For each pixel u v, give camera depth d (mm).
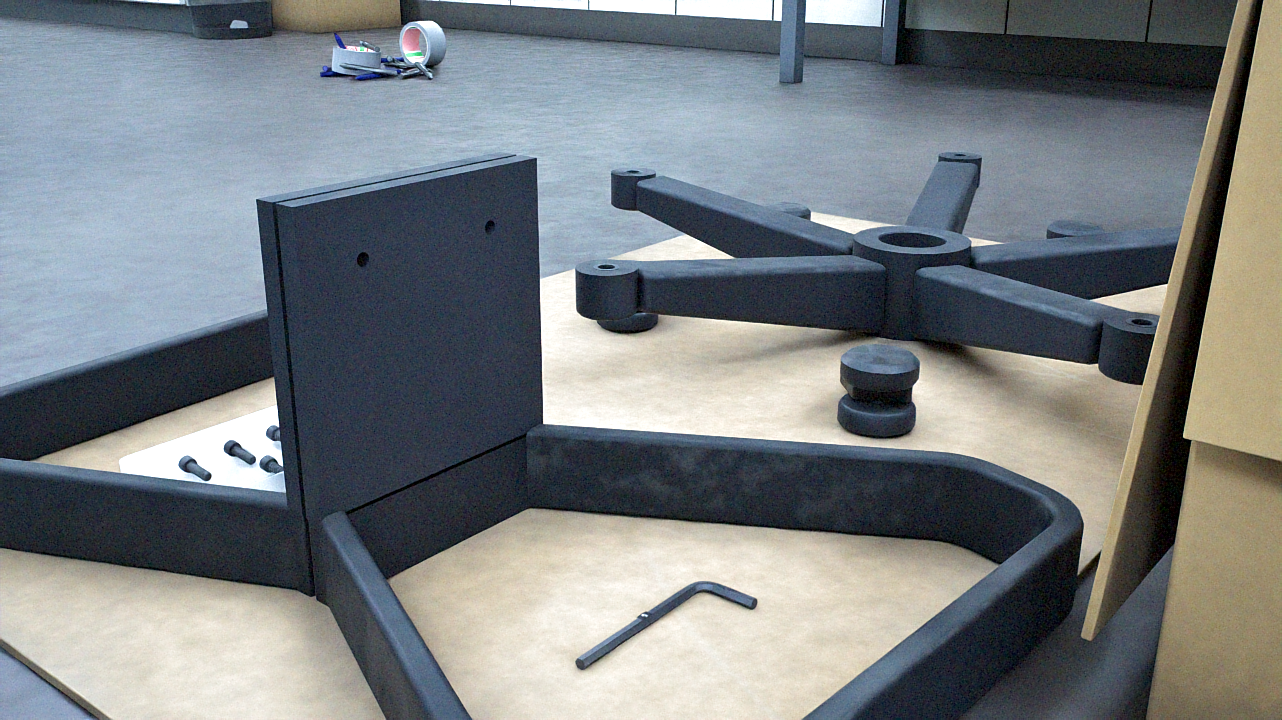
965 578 617
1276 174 412
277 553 598
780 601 596
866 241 977
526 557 637
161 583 611
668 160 1721
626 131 1957
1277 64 406
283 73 2687
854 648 558
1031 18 2681
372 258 563
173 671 540
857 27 2939
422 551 629
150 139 1879
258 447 769
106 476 615
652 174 1136
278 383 566
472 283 617
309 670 541
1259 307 423
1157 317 728
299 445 568
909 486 644
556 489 681
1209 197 449
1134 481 490
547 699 521
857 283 935
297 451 572
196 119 2068
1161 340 465
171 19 3683
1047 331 776
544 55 3052
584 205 1449
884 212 1417
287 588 607
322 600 590
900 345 955
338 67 2606
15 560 633
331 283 548
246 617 582
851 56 2968
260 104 2236
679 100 2294
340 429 570
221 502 596
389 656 477
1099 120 2072
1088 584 623
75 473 618
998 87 2480
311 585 596
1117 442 778
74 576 618
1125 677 547
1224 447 438
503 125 2012
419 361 600
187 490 602
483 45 3292
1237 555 466
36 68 2770
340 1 3680
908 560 634
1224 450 459
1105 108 2204
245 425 802
